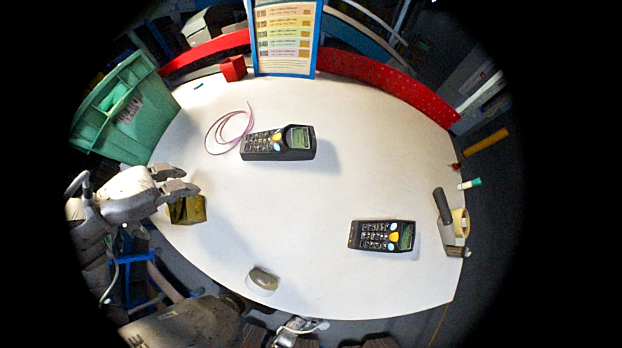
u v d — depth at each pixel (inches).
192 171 9.95
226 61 11.92
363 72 12.19
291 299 6.71
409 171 9.45
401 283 6.33
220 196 9.16
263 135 9.41
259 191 9.22
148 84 6.02
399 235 6.57
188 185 6.34
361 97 12.57
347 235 8.13
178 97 16.24
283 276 7.35
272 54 11.16
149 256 27.26
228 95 13.41
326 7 10.08
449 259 6.01
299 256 7.81
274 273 7.42
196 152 10.62
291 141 9.08
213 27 8.34
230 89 13.96
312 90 12.78
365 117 11.38
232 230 8.37
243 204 8.95
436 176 9.20
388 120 11.42
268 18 6.36
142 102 6.53
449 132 57.84
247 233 8.32
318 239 8.14
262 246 8.04
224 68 11.82
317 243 8.06
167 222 8.36
